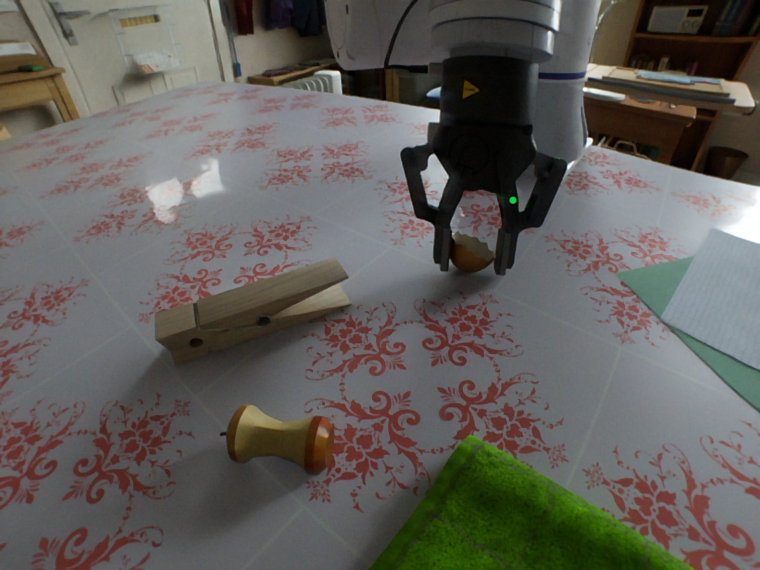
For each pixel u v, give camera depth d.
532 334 0.286
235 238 0.411
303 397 0.253
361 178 0.512
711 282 0.318
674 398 0.230
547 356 0.268
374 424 0.235
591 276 0.335
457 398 0.247
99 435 0.228
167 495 0.199
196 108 0.912
